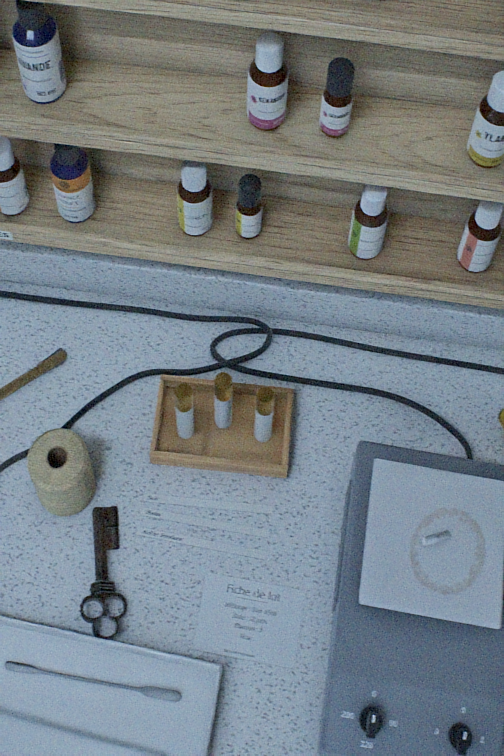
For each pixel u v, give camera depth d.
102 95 0.874
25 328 1.171
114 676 0.999
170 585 1.044
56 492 1.017
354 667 0.936
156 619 1.028
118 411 1.128
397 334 1.175
